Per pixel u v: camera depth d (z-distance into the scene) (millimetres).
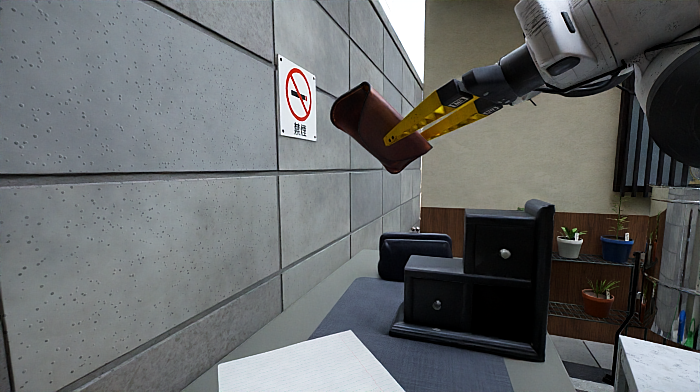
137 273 348
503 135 2199
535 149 2138
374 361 453
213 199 448
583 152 2043
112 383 326
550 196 2137
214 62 440
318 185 763
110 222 319
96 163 304
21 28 251
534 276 451
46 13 265
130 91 333
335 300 669
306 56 685
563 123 2065
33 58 258
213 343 457
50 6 267
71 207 287
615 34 266
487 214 477
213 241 451
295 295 677
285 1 601
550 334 2218
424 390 394
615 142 1977
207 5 425
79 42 288
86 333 303
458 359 457
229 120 471
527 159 2162
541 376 422
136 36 336
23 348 259
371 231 1203
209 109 434
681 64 215
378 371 430
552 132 2092
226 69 462
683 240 1314
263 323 570
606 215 2025
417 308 522
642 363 716
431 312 515
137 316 349
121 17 321
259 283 562
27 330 261
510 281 468
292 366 442
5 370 252
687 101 210
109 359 323
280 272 625
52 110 271
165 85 370
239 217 501
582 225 2079
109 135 315
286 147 621
